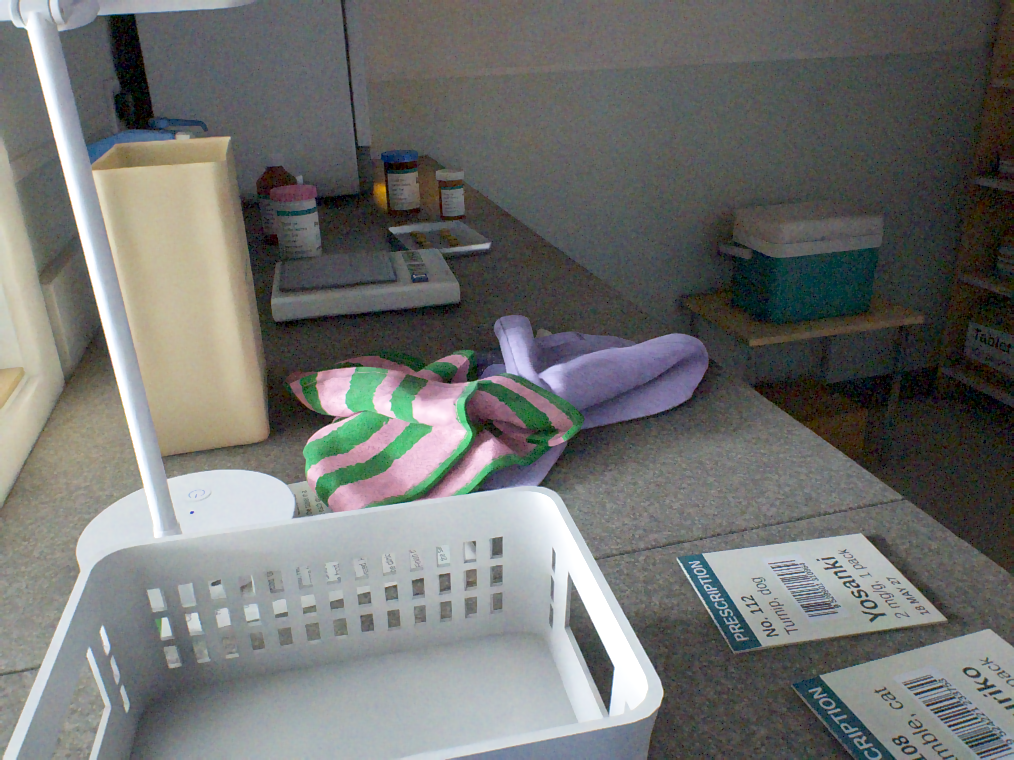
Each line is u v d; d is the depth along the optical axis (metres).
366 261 1.033
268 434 0.685
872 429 2.667
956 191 2.625
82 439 0.697
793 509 0.561
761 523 0.547
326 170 1.571
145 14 1.405
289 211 1.146
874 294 2.686
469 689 0.416
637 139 2.293
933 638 0.442
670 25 2.204
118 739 0.375
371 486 0.587
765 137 2.390
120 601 0.398
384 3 2.007
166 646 0.415
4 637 0.470
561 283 1.060
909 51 2.409
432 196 1.626
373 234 1.347
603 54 2.186
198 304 0.629
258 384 0.665
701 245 2.461
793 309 2.233
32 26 0.375
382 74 2.062
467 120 2.156
